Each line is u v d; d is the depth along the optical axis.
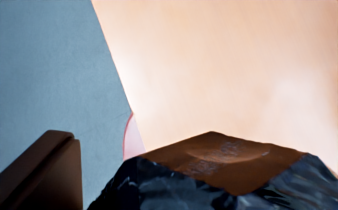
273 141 0.322
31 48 2.231
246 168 0.052
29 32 2.221
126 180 0.058
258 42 0.319
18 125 2.431
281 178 0.051
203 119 0.363
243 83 0.332
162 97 0.392
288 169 0.053
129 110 1.803
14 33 2.318
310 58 0.294
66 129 2.129
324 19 0.285
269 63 0.315
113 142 1.903
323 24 0.286
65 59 2.051
